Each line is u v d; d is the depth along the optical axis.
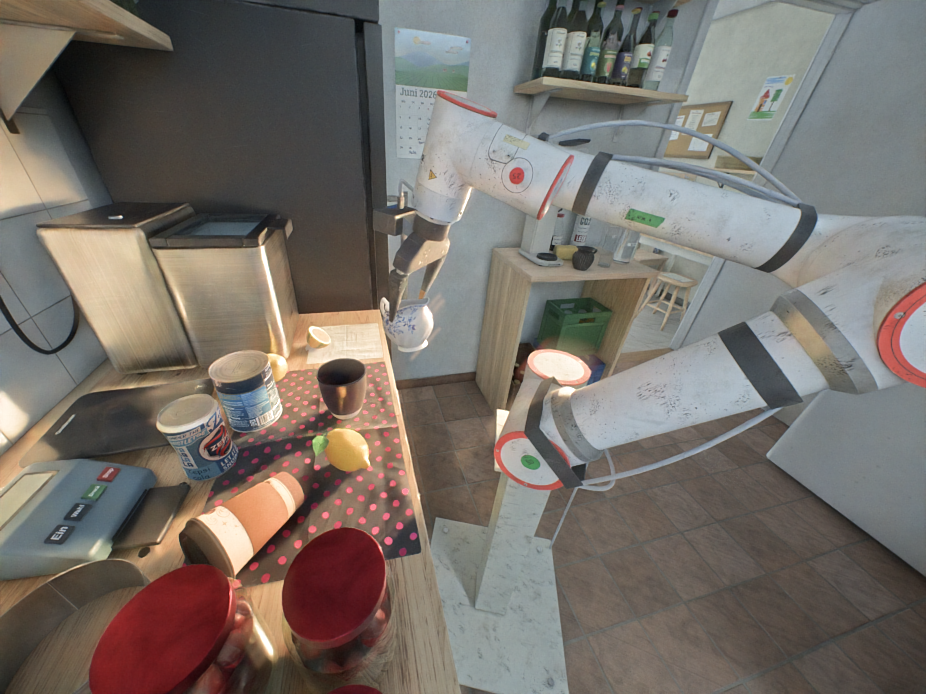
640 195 0.422
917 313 0.251
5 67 0.515
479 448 1.708
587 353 1.923
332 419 0.594
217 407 0.459
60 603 0.327
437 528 1.325
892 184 1.524
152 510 0.423
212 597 0.245
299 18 0.654
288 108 0.721
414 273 1.712
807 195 1.809
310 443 0.539
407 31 1.211
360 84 0.740
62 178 0.640
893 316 0.258
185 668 0.211
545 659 1.000
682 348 0.397
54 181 0.622
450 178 0.422
